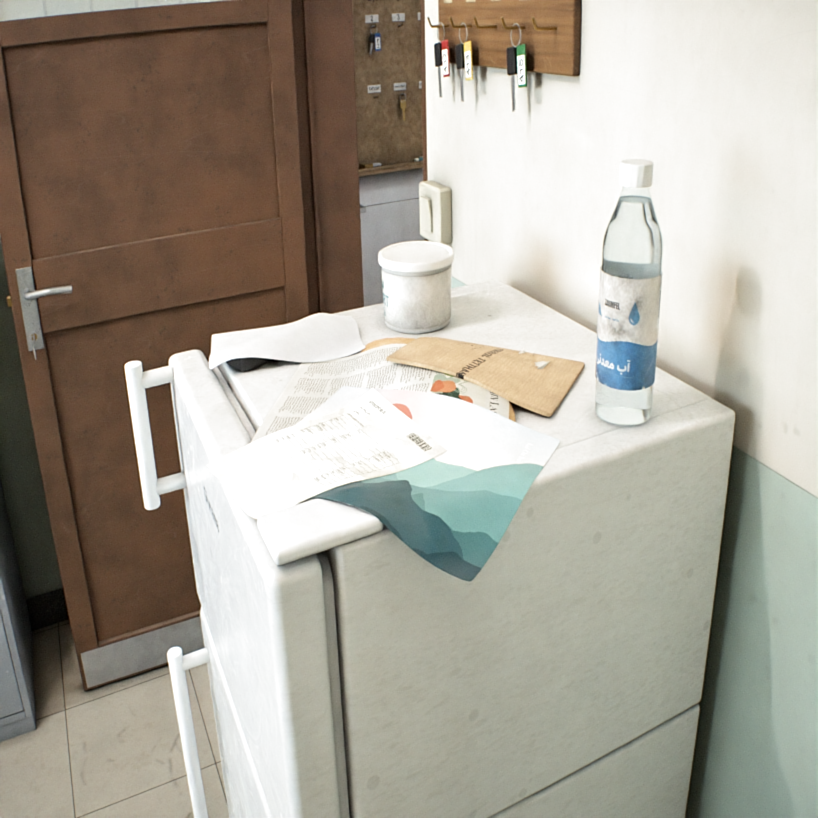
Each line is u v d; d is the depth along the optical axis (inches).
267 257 89.64
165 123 81.45
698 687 38.27
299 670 26.95
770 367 33.19
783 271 31.77
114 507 90.67
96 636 93.47
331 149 91.42
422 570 28.21
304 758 28.12
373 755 29.60
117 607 94.24
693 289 36.68
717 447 33.88
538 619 31.64
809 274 30.62
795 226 30.86
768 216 32.01
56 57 75.17
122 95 78.85
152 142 81.42
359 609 27.41
